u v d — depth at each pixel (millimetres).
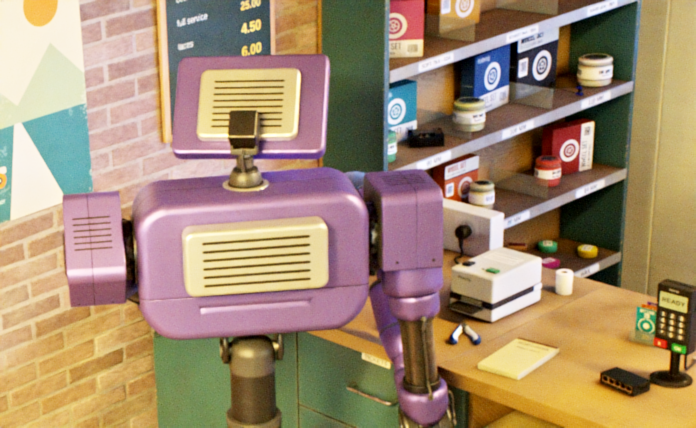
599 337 3831
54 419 4553
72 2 4199
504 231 5665
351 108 4796
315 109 3387
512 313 4003
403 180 3403
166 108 4490
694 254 5898
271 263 3298
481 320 3979
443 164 5279
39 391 4487
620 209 5636
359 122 4786
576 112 5665
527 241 5769
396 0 4760
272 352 3502
